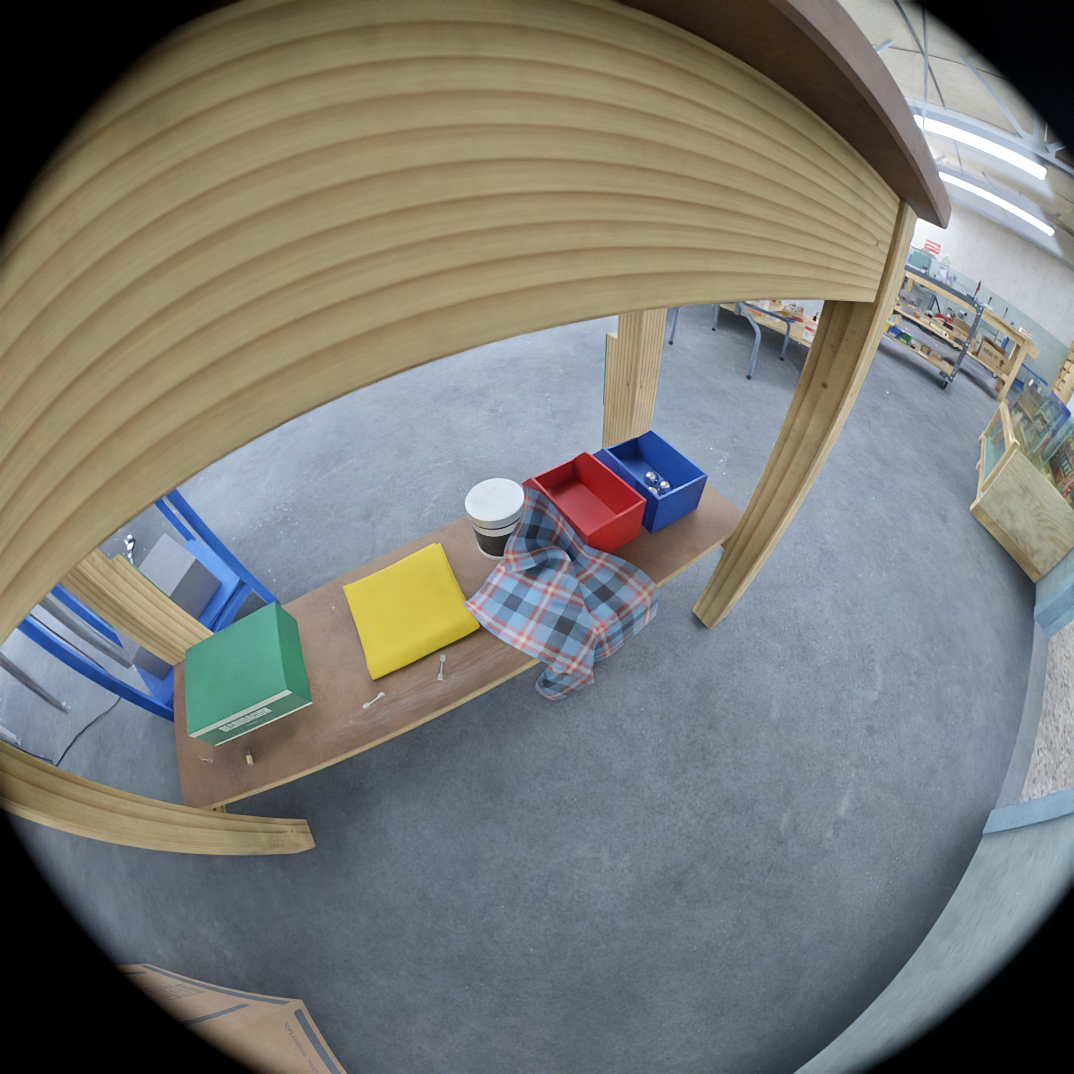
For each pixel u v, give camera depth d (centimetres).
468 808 49.8
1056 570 51.2
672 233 9.6
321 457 116.0
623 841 45.6
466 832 46.8
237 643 35.7
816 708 57.3
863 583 75.4
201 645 34.7
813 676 61.9
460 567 51.5
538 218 7.5
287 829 37.3
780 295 14.7
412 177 5.3
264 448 124.5
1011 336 146.5
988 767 34.4
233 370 5.8
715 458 108.1
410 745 57.0
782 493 42.9
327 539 90.3
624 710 61.7
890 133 5.3
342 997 18.7
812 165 9.2
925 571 75.4
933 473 105.5
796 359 168.5
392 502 98.8
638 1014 21.5
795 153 8.5
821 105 6.0
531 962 30.3
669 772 53.3
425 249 6.7
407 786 51.7
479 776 53.9
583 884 40.7
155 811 15.8
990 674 49.8
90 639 41.3
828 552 82.7
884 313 23.0
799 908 31.1
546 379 143.0
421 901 37.1
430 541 54.7
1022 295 169.9
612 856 43.9
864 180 11.0
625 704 62.5
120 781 32.9
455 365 157.4
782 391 140.5
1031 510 61.1
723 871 39.6
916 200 11.9
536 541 52.7
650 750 56.4
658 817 48.0
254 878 32.1
